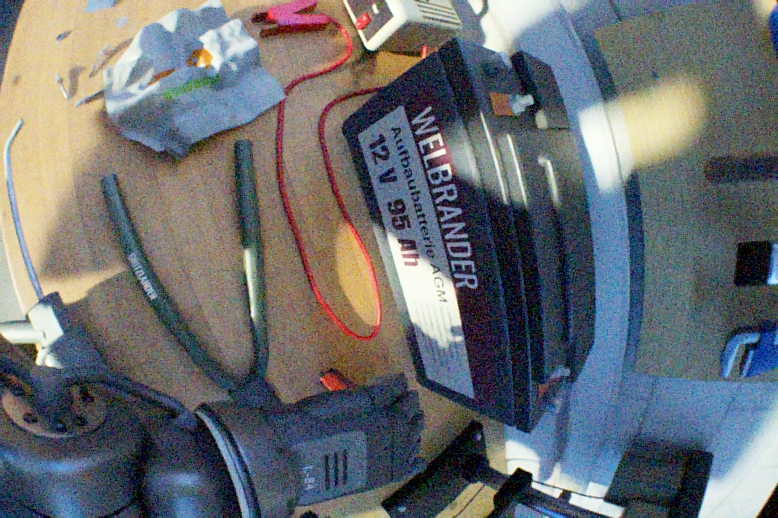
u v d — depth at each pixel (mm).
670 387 257
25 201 115
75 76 135
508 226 177
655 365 266
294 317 267
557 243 185
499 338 212
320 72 281
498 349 216
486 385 239
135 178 186
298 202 273
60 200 142
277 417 106
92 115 155
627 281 295
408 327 324
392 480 119
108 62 156
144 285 177
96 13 131
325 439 106
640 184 249
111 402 58
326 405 121
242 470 68
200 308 218
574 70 260
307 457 95
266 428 91
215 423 80
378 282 322
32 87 101
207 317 221
